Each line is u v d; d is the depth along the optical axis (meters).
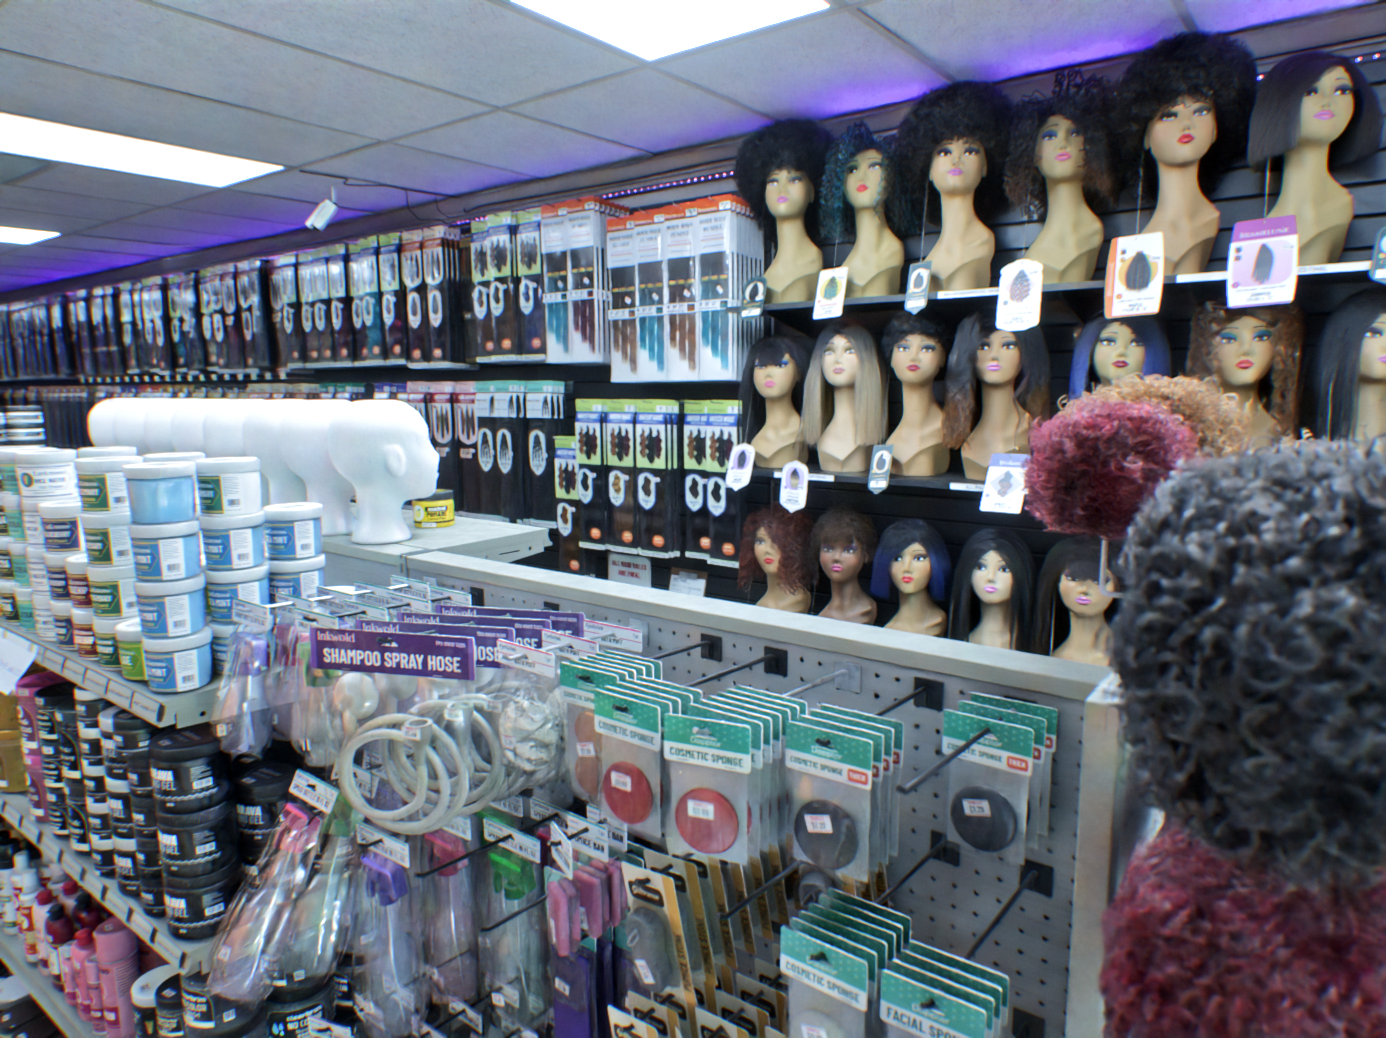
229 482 1.352
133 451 1.674
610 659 1.038
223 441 1.939
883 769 0.835
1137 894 0.523
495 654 1.178
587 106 2.786
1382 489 0.433
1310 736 0.395
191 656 1.324
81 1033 1.737
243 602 1.316
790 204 2.841
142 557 1.286
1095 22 2.168
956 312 2.798
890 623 2.866
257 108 2.777
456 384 4.088
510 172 3.653
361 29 2.165
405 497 1.734
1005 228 2.676
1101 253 2.525
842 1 2.024
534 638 1.227
